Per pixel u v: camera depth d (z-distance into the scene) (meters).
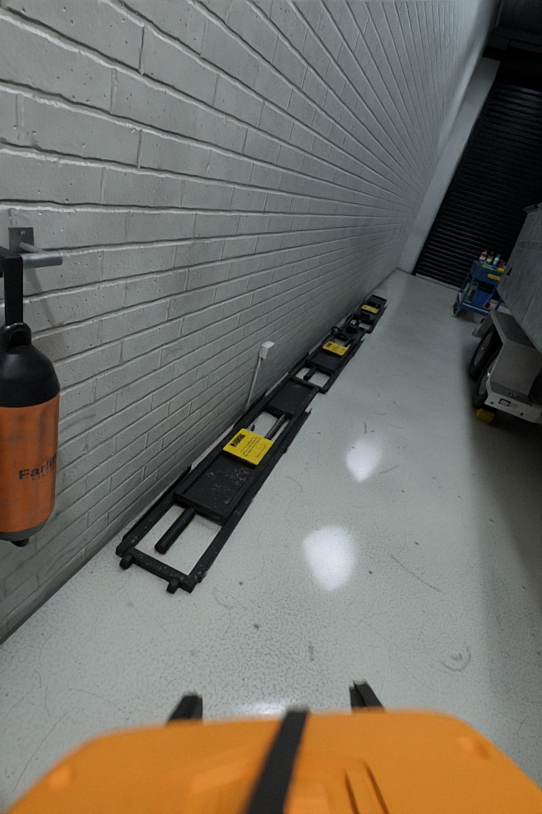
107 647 1.300
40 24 0.653
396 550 2.005
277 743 0.082
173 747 0.090
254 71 1.244
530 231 4.334
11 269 0.667
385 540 2.043
